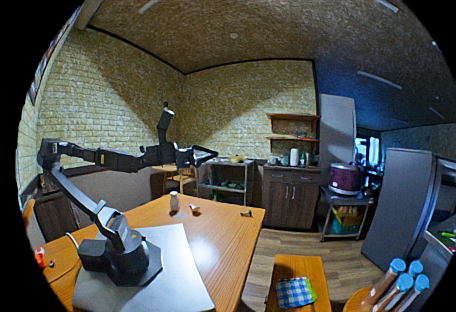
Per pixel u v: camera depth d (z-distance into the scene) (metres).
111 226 0.203
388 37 0.406
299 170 1.488
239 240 0.461
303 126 1.790
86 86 0.595
